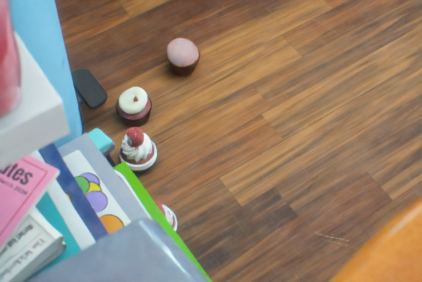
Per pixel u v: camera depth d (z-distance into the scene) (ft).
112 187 3.396
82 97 4.693
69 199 3.272
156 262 2.043
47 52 3.723
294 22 5.320
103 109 4.835
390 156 4.655
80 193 3.291
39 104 2.092
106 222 3.289
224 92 4.932
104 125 4.760
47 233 2.765
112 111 4.826
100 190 3.386
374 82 5.006
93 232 3.177
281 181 4.535
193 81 4.983
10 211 2.780
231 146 4.680
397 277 1.538
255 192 4.487
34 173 2.882
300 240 4.302
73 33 5.225
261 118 4.812
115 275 2.021
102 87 4.942
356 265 1.560
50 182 2.870
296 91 4.948
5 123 2.052
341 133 4.753
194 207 4.420
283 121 4.801
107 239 2.100
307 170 4.585
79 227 2.996
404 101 4.916
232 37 5.223
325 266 4.206
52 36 3.738
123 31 5.242
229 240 4.295
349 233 4.332
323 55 5.140
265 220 4.376
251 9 5.388
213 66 5.063
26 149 2.158
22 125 2.069
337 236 4.320
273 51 5.152
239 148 4.673
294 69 5.060
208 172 4.565
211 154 4.643
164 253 2.062
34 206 2.822
